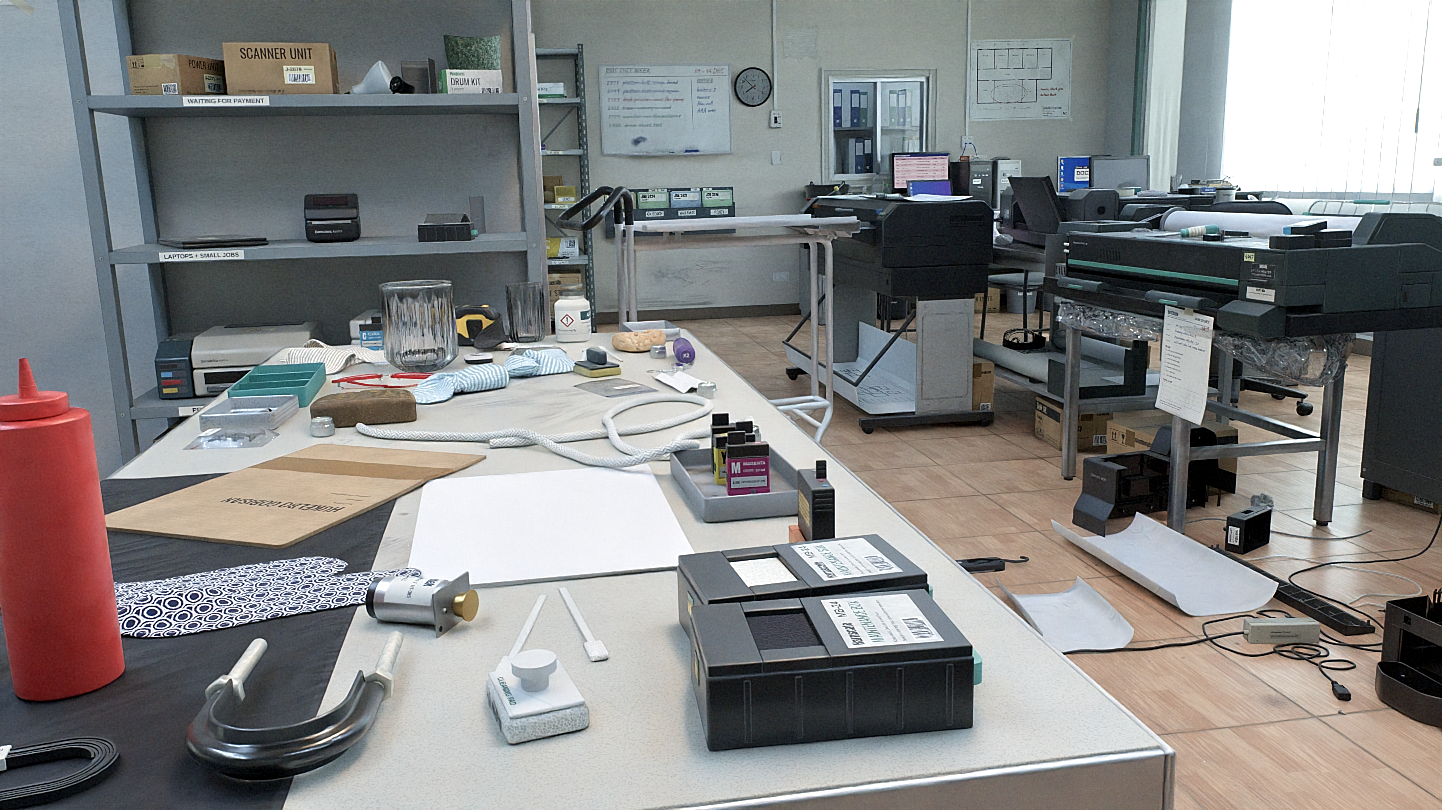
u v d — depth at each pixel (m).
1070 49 8.593
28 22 3.090
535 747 0.569
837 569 0.679
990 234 4.576
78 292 3.241
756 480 0.988
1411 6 5.681
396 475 1.081
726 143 8.233
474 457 1.147
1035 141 8.685
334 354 1.703
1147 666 2.461
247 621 0.736
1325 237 2.775
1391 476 3.528
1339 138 6.216
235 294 3.320
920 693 0.569
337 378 1.650
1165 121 8.043
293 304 3.356
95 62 3.138
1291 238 2.754
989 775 0.537
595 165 8.102
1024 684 0.626
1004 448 4.379
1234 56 7.062
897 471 4.083
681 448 1.076
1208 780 2.006
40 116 3.138
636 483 1.035
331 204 3.055
